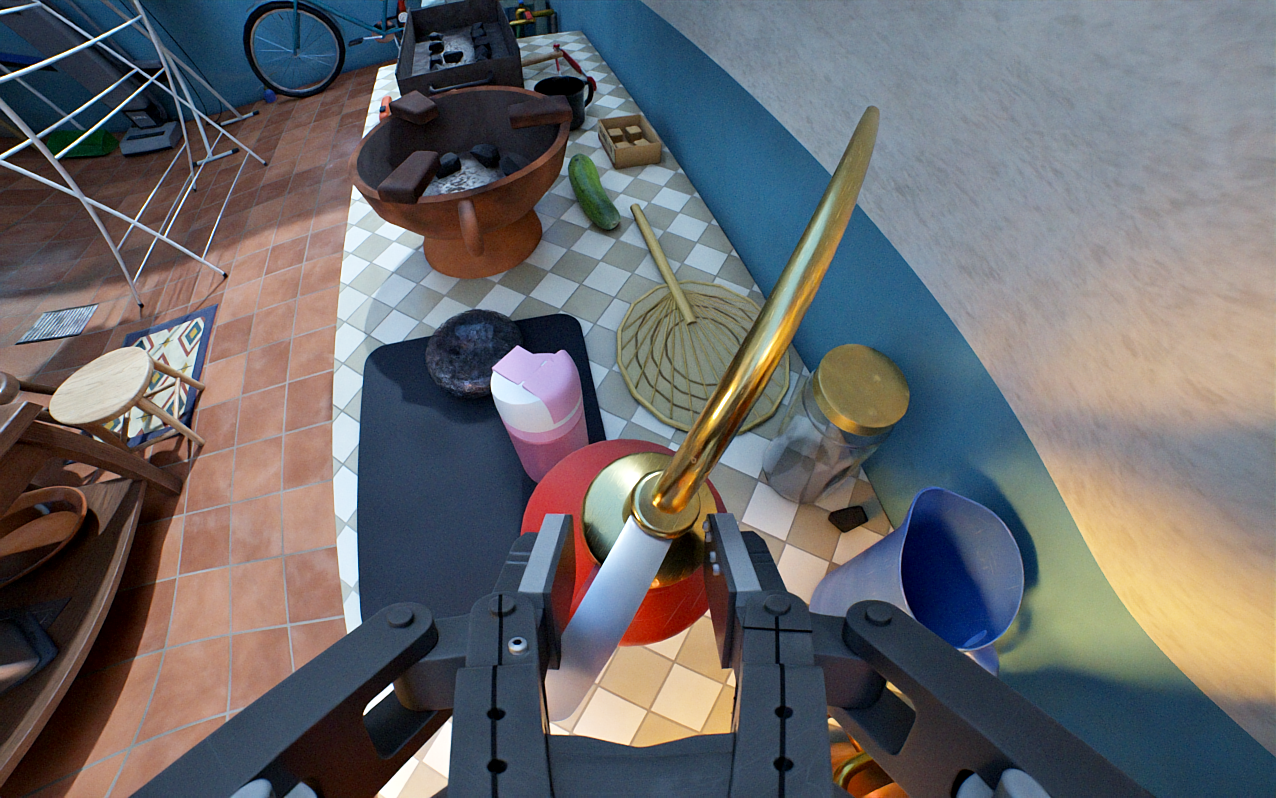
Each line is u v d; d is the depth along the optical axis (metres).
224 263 1.746
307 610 1.061
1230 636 0.188
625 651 0.410
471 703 0.058
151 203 2.026
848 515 0.460
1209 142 0.158
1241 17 0.149
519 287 0.638
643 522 0.117
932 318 0.367
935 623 0.348
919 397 0.404
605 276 0.653
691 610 0.159
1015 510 0.312
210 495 1.198
